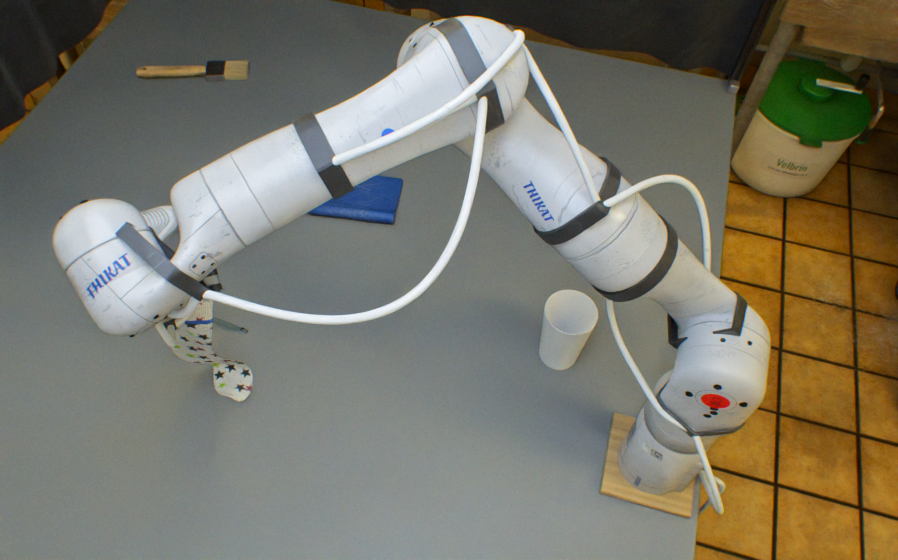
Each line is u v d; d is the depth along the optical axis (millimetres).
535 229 695
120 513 976
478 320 1157
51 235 1236
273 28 1559
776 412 1925
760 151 2247
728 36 1446
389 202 1274
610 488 997
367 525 973
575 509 990
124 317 544
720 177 1341
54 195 1286
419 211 1281
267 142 561
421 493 999
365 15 1591
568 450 1038
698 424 812
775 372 1989
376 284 1192
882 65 2427
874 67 2361
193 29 1552
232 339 1129
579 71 1500
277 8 1599
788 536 1741
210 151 1353
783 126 2124
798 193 2323
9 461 1013
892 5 1614
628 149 1377
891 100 2508
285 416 1059
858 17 1656
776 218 2298
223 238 558
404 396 1080
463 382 1095
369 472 1014
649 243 671
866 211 2324
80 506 980
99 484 997
